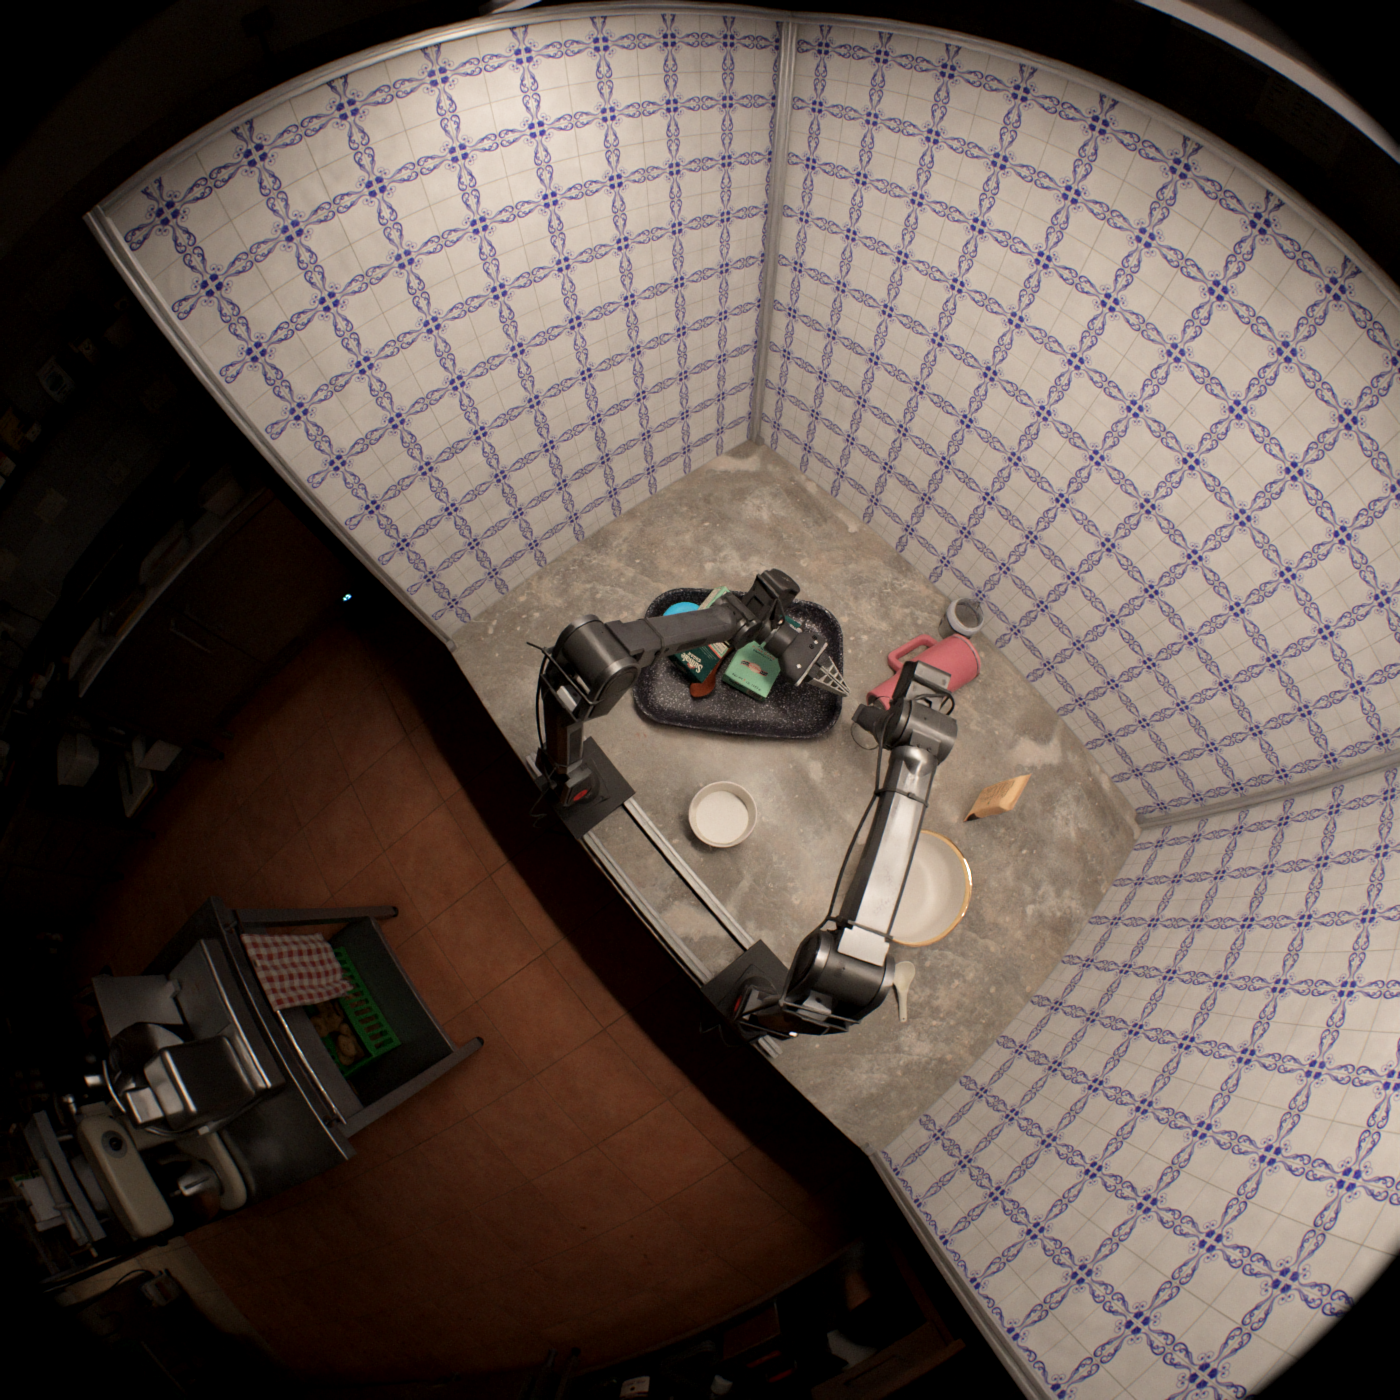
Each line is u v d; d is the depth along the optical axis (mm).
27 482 623
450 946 1540
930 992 759
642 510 1112
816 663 807
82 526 952
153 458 1090
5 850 733
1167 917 580
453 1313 908
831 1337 790
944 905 787
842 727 932
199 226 181
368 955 1337
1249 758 532
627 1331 943
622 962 1538
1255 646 452
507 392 657
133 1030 446
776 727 928
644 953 1549
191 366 280
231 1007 634
